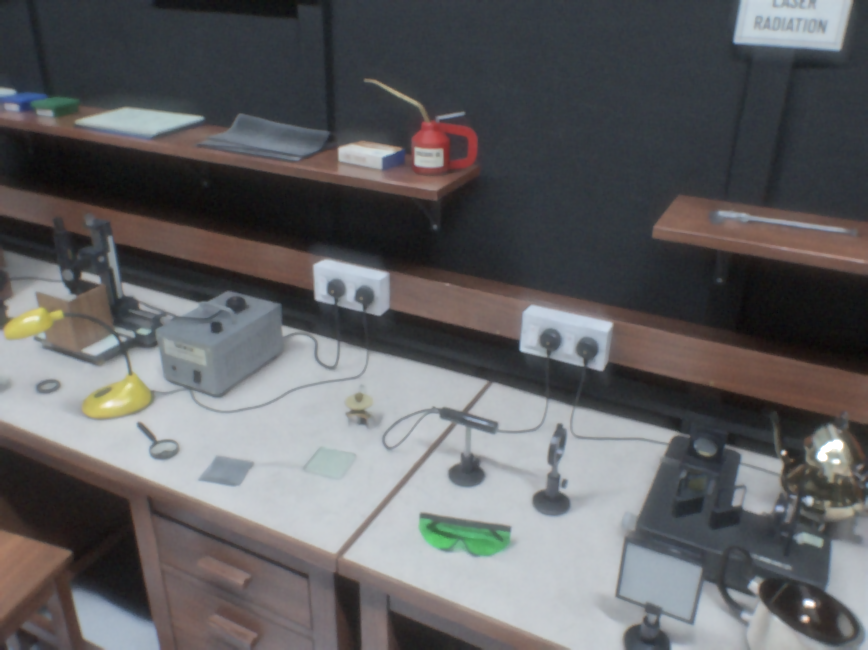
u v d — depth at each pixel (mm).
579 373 1696
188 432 1607
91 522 2302
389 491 1447
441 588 1235
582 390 1709
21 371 1816
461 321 1711
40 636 2050
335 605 1388
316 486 1457
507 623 1175
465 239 1725
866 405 1380
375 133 1724
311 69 1706
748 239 1236
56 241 1764
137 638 2184
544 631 1162
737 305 1477
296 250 1856
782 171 1373
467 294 1676
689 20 1347
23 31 2069
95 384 1769
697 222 1306
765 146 1346
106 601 2302
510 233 1668
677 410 1622
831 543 1241
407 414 1678
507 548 1318
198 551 1525
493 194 1650
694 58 1367
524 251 1669
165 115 1902
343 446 1571
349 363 1872
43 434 1593
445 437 1605
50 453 1585
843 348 1444
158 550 1595
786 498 1211
